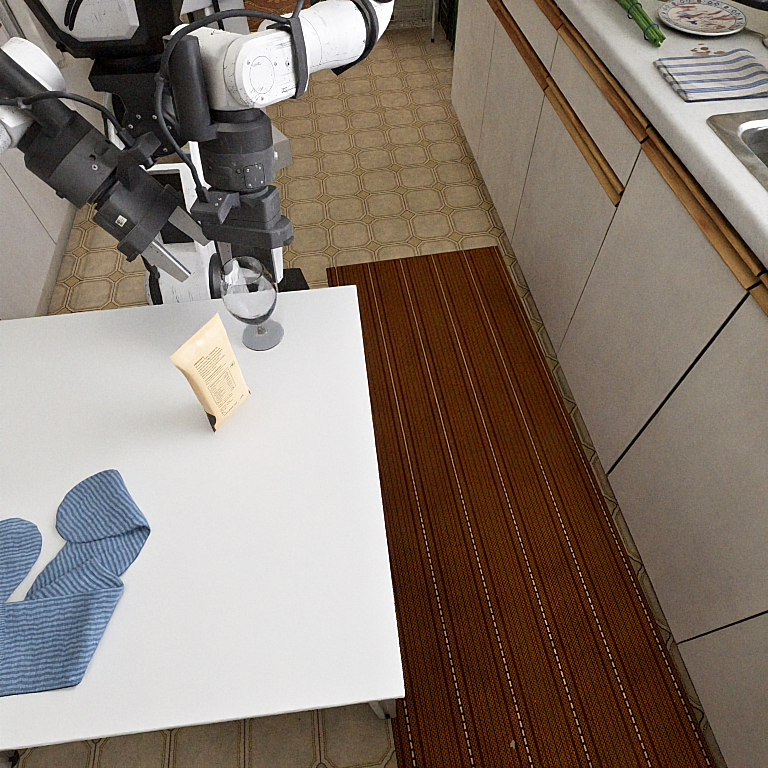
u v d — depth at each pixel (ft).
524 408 5.407
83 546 2.104
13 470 2.322
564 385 5.571
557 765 3.743
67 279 6.668
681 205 3.095
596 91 3.856
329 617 1.949
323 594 1.995
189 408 2.480
